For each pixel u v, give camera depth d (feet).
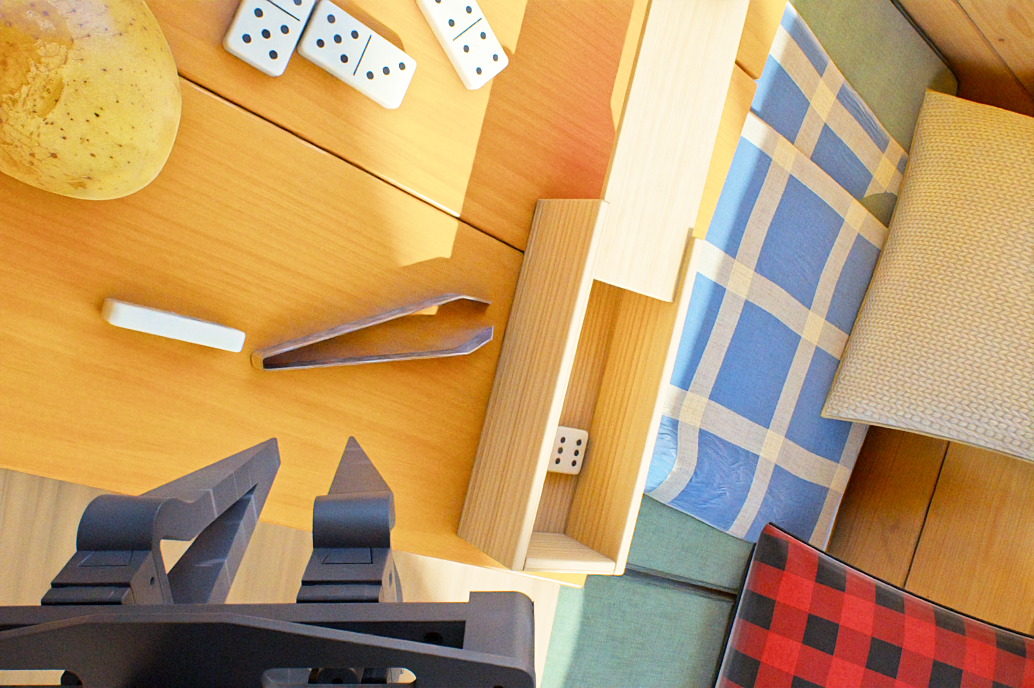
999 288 3.163
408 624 0.600
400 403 1.273
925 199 3.382
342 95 1.154
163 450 1.081
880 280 3.414
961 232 3.253
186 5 1.024
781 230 3.129
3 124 0.787
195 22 1.033
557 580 1.511
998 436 3.182
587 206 1.258
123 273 1.025
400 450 1.285
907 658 3.042
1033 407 3.093
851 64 3.293
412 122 1.221
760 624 3.174
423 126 1.232
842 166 3.335
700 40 1.325
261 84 1.089
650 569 3.052
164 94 0.880
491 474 1.319
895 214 3.537
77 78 0.800
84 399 1.019
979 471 3.659
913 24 3.538
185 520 0.726
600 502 1.416
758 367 3.167
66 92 0.798
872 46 3.357
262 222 1.114
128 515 0.681
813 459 3.463
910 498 3.848
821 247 3.290
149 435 1.068
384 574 0.645
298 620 0.602
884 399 3.307
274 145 1.110
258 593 1.532
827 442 3.495
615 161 1.258
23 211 0.955
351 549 0.670
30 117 0.792
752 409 3.182
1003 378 3.121
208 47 1.045
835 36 3.212
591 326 1.448
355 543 0.671
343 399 1.218
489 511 1.304
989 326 3.149
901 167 3.574
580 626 2.849
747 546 3.326
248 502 0.851
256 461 0.865
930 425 3.271
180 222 1.055
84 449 1.027
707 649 3.266
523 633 0.588
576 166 1.406
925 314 3.247
